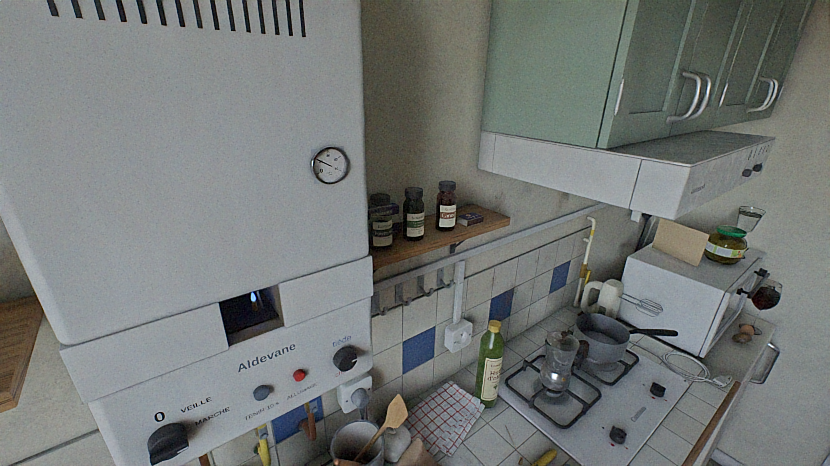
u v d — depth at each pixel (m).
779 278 1.518
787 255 1.482
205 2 0.328
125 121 0.321
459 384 1.162
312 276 0.491
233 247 0.414
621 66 0.630
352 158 0.470
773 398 1.625
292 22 0.376
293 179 0.431
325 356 0.551
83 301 0.345
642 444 0.974
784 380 1.580
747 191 1.536
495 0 0.795
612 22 0.624
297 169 0.430
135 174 0.338
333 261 0.504
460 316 1.095
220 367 0.453
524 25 0.754
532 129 0.795
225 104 0.364
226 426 0.486
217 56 0.347
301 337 0.513
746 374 1.270
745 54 1.017
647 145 0.751
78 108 0.301
